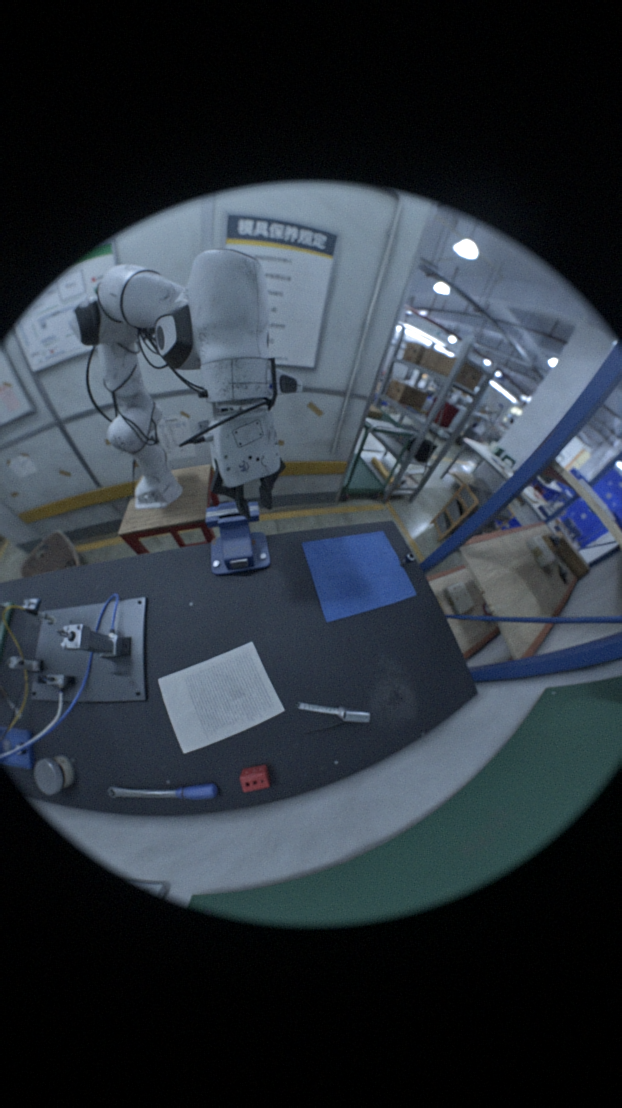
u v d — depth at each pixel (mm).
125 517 640
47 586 363
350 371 919
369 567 610
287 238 292
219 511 480
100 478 937
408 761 290
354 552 632
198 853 110
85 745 206
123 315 140
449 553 613
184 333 130
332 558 607
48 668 252
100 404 615
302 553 601
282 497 1698
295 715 364
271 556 577
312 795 262
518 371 3882
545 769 96
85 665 295
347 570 591
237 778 267
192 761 267
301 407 1064
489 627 888
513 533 761
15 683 192
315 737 342
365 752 331
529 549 724
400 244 315
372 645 479
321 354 808
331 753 325
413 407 1660
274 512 1812
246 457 251
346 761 317
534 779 94
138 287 113
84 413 598
